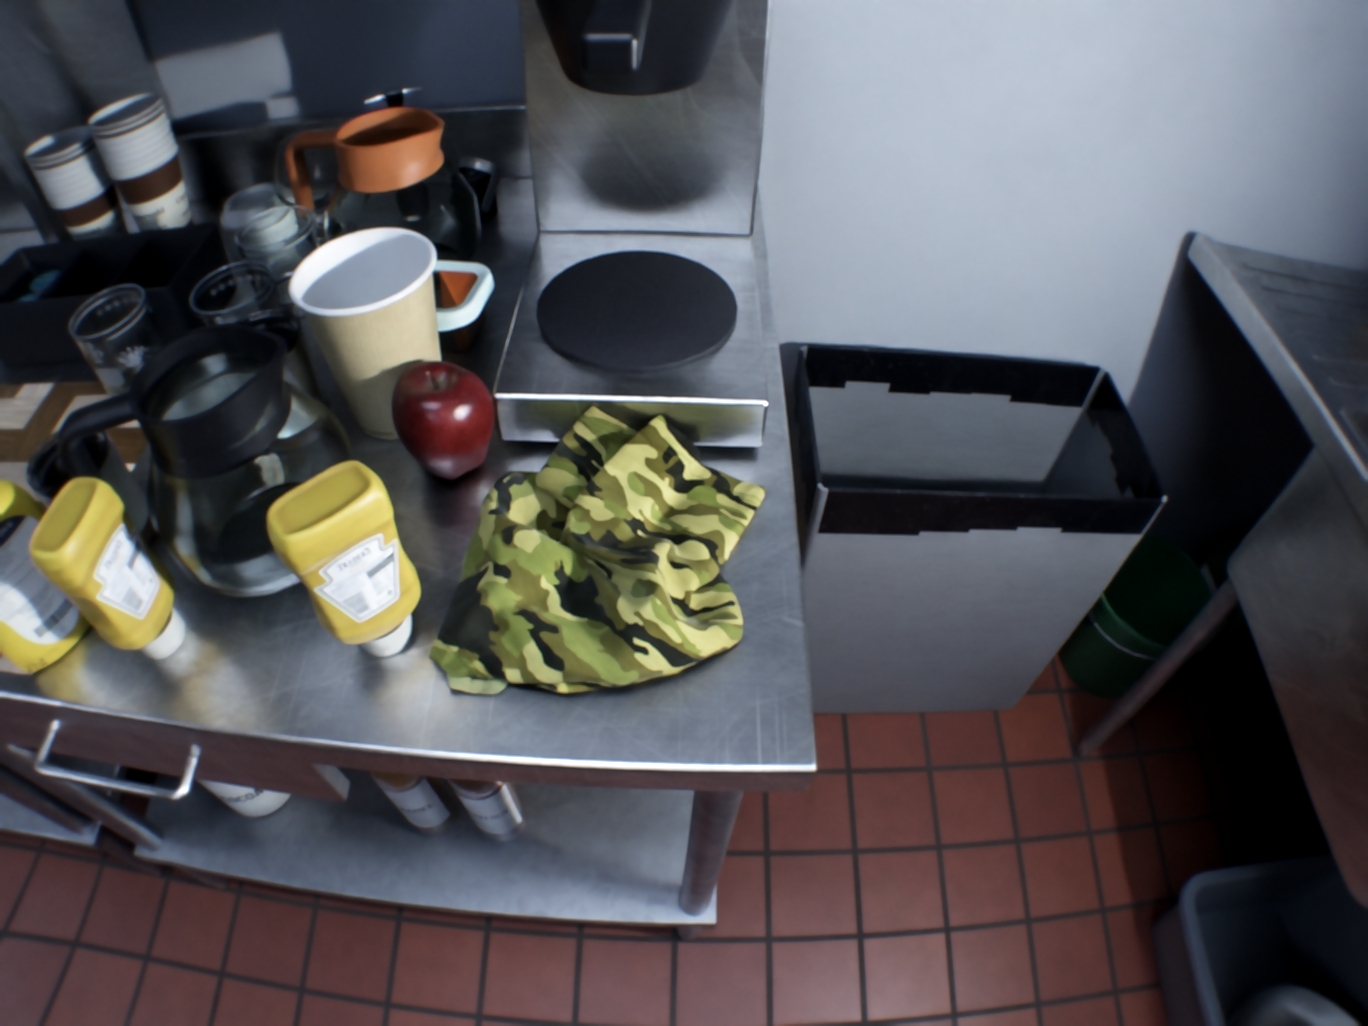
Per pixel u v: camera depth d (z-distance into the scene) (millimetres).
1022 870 1253
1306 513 792
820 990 1131
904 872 1261
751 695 513
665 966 1159
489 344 737
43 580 467
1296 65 781
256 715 488
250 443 464
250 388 448
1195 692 1473
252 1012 1053
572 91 645
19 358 720
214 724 481
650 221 749
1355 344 843
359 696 503
